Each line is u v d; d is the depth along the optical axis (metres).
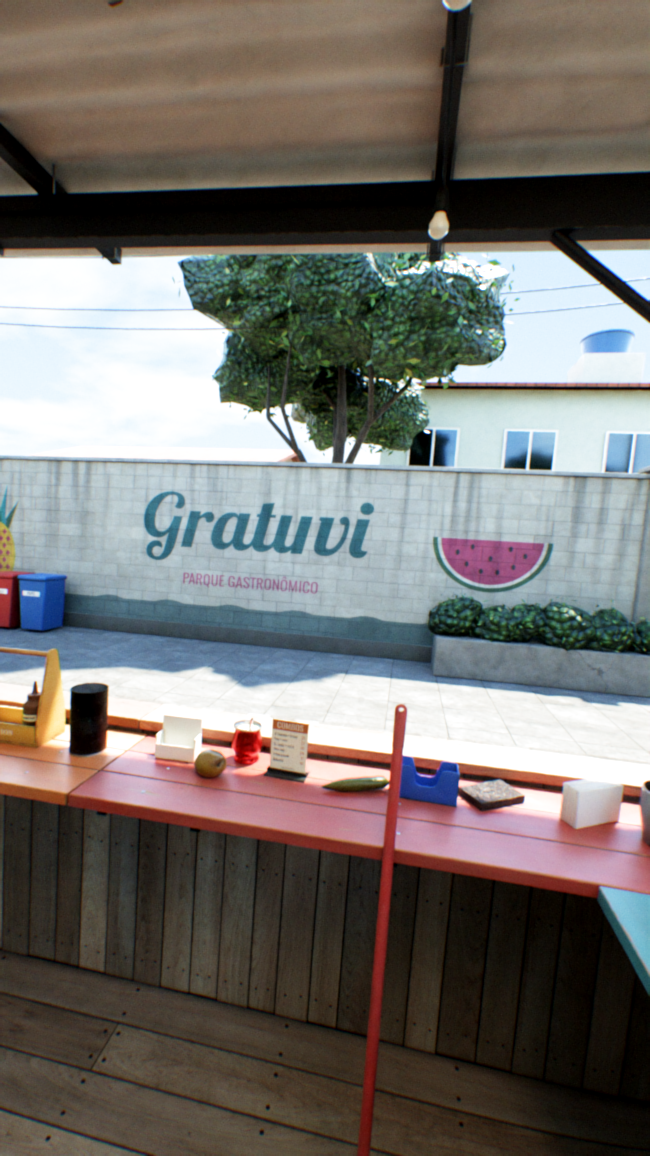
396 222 1.343
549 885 0.986
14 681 4.731
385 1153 1.242
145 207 1.461
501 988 1.427
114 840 1.628
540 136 1.250
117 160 1.476
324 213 1.376
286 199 1.392
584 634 5.489
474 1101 1.366
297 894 1.522
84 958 1.689
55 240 1.547
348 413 9.987
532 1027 1.420
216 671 5.512
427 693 5.142
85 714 1.361
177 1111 1.301
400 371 7.560
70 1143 1.214
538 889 1.386
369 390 7.970
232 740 1.408
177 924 1.611
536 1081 1.427
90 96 1.224
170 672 5.360
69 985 1.635
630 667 5.446
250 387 9.544
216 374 9.547
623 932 0.854
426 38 1.030
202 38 1.084
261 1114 1.306
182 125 1.309
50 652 1.433
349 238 1.395
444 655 5.813
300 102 1.221
